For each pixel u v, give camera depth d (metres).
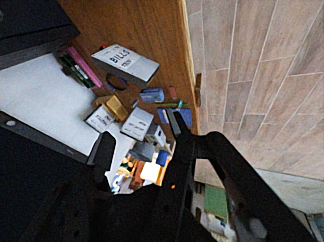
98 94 0.528
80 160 0.412
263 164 1.815
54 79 0.398
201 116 1.429
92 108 0.524
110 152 0.107
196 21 0.741
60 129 0.413
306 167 1.514
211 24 0.727
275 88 0.893
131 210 0.052
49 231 0.061
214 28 0.738
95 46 0.329
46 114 0.378
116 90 0.458
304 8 0.566
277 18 0.619
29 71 0.343
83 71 0.402
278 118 1.088
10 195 0.268
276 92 0.913
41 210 0.066
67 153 0.375
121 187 5.586
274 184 2.251
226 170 0.051
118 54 0.270
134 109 0.482
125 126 0.423
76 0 0.252
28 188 0.294
